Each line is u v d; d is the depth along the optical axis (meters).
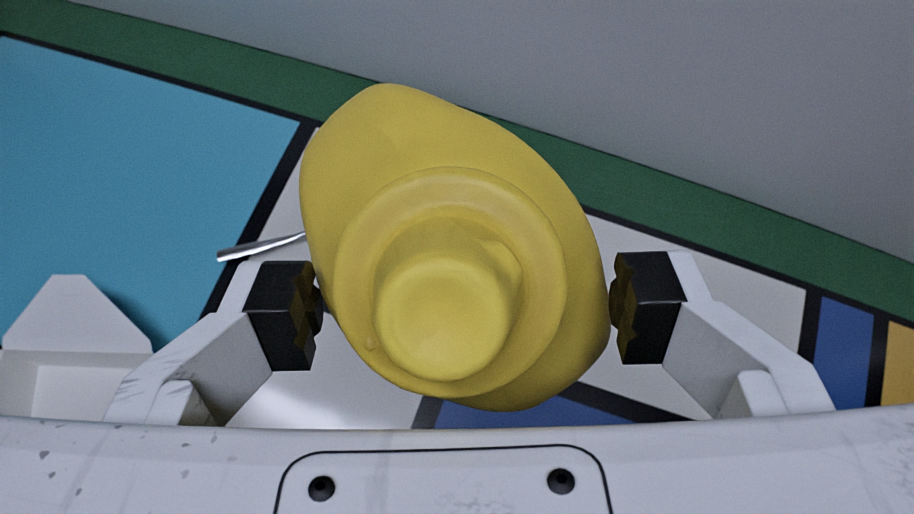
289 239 0.600
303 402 0.558
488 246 0.079
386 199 0.090
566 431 0.069
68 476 0.064
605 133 0.629
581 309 0.114
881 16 0.365
